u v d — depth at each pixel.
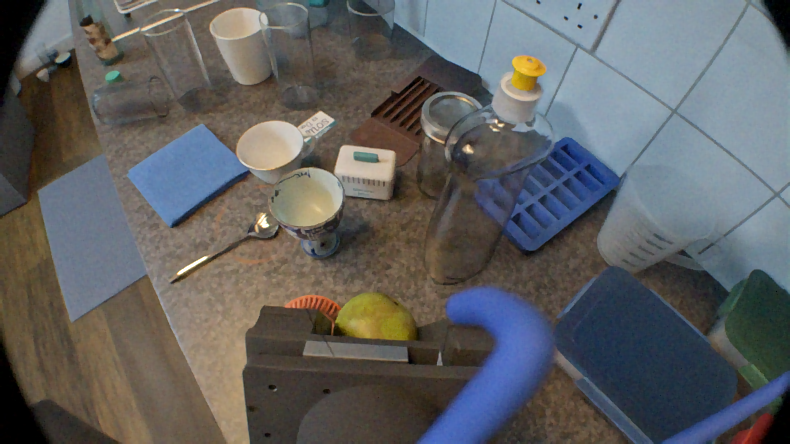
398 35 0.711
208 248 0.442
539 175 0.504
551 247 0.469
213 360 0.372
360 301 0.241
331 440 0.112
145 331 1.230
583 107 0.507
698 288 0.447
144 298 1.294
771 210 0.360
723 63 0.334
